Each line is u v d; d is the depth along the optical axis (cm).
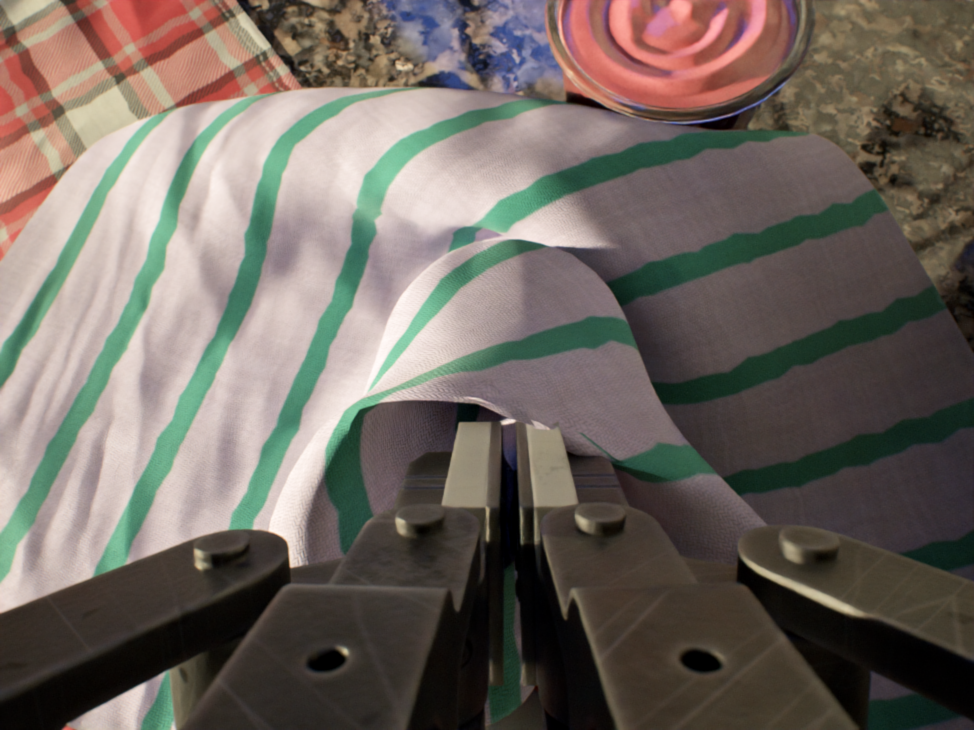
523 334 13.6
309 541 12.5
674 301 18.2
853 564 6.6
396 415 12.8
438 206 19.7
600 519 7.3
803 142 21.0
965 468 20.2
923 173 23.4
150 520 21.5
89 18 28.3
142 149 24.3
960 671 5.3
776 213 19.7
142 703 19.8
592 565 6.7
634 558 6.8
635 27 21.0
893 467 20.3
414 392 11.4
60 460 22.3
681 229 18.8
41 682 5.3
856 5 25.7
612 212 18.4
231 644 6.6
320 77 26.6
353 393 21.9
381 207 20.8
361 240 22.8
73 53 27.8
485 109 20.2
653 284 18.2
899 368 20.7
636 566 6.6
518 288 15.1
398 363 14.4
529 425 11.3
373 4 27.5
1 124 26.9
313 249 23.1
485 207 18.9
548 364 12.7
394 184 19.7
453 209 19.5
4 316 24.1
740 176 19.5
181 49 27.4
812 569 6.5
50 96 27.2
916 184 23.3
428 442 13.4
